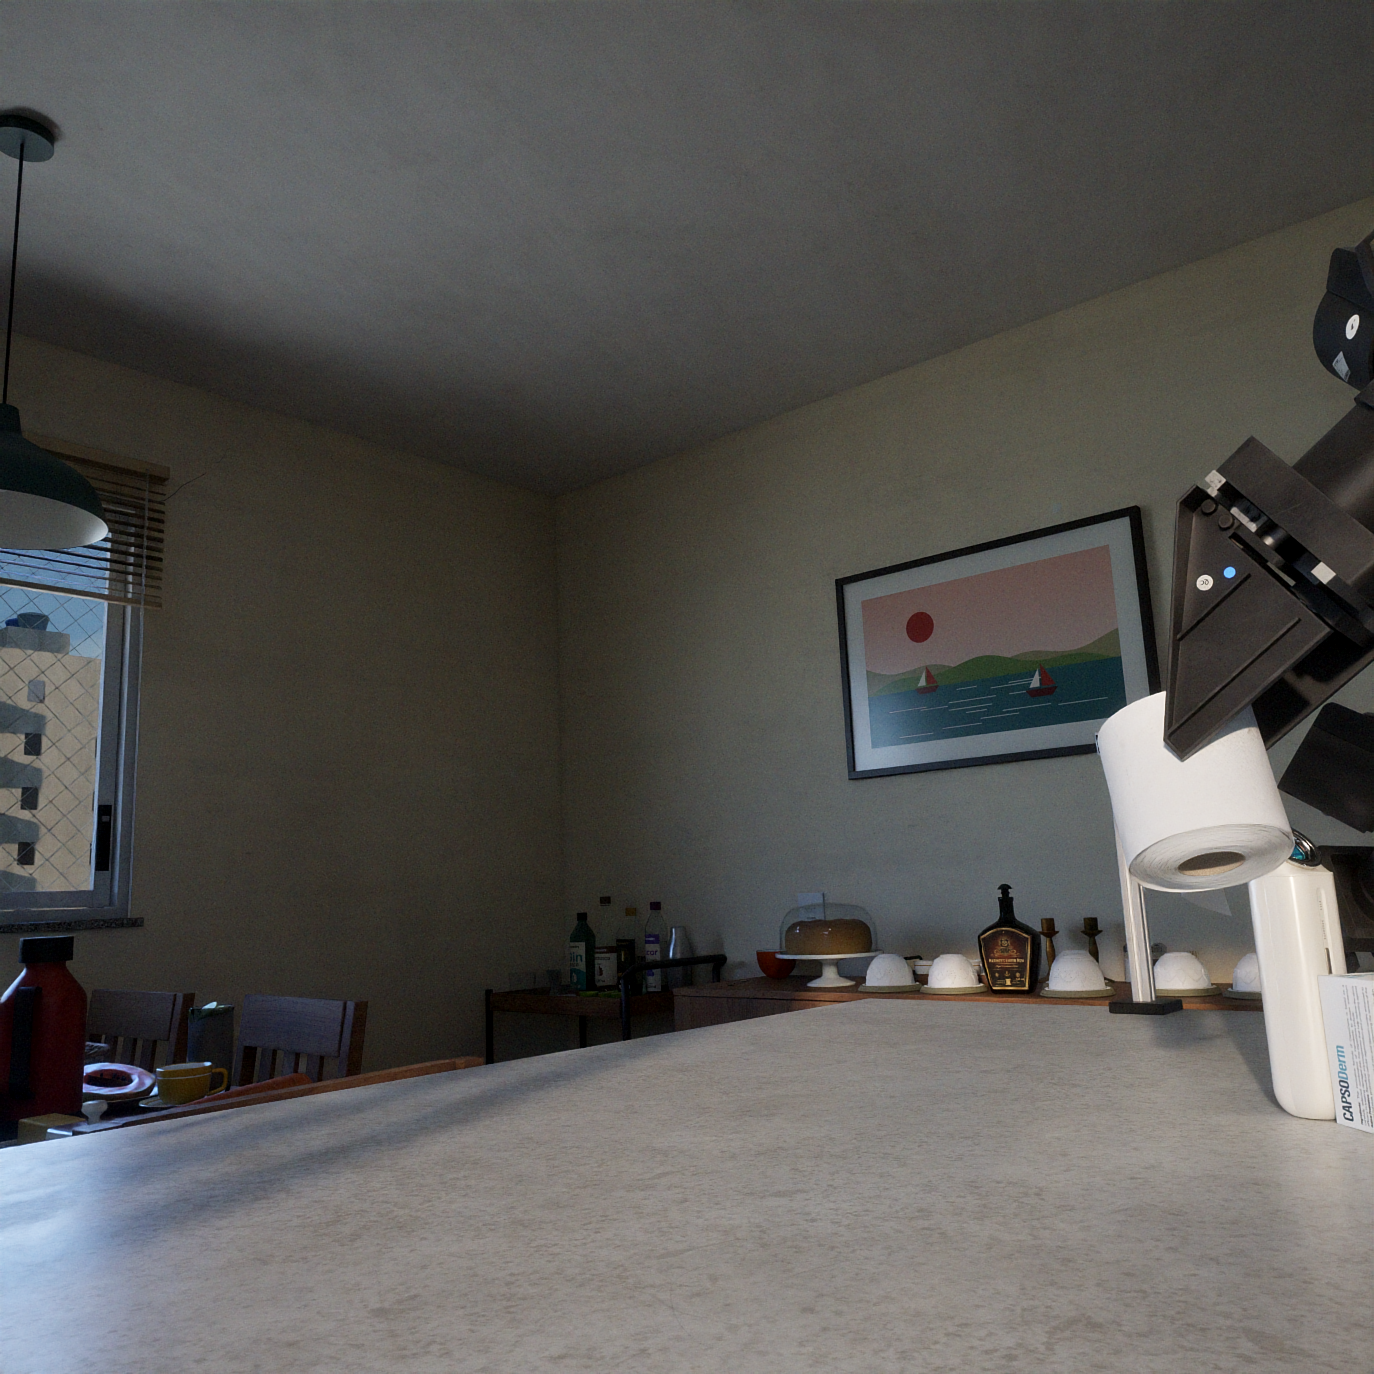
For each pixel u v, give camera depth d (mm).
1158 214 2484
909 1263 462
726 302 2780
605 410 3369
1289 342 2524
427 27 1868
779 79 2021
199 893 2919
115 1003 2453
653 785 3628
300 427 3345
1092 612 2733
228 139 2119
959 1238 492
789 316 2860
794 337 2970
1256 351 2568
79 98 1997
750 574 3460
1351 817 733
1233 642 454
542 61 1954
